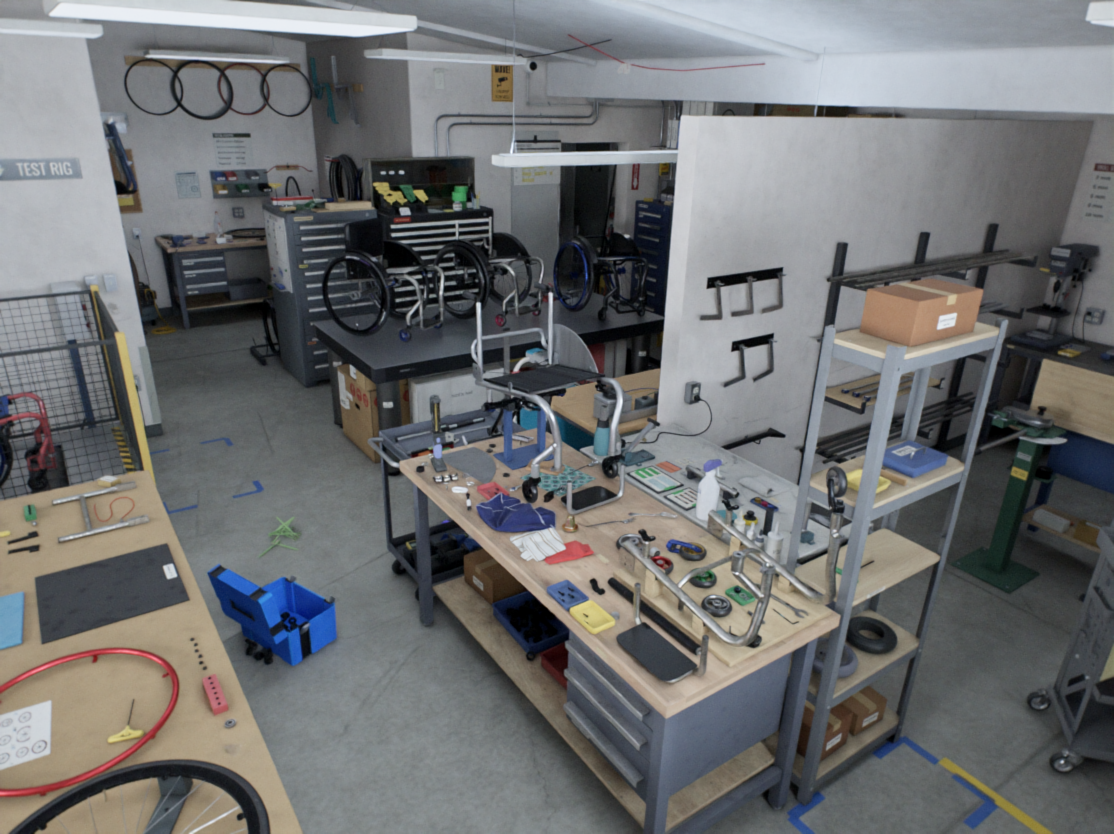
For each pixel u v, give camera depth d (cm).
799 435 475.1
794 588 263.2
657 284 860.4
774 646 239.2
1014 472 418.2
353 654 362.7
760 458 460.1
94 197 508.2
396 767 302.8
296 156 904.7
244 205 890.7
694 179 356.8
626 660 231.5
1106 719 319.6
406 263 561.5
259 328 846.8
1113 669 286.4
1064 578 437.3
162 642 239.4
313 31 332.7
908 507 509.5
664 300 856.0
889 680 356.0
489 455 359.2
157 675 226.0
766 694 263.2
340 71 802.0
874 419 231.0
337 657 360.5
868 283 416.4
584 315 616.1
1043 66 399.4
